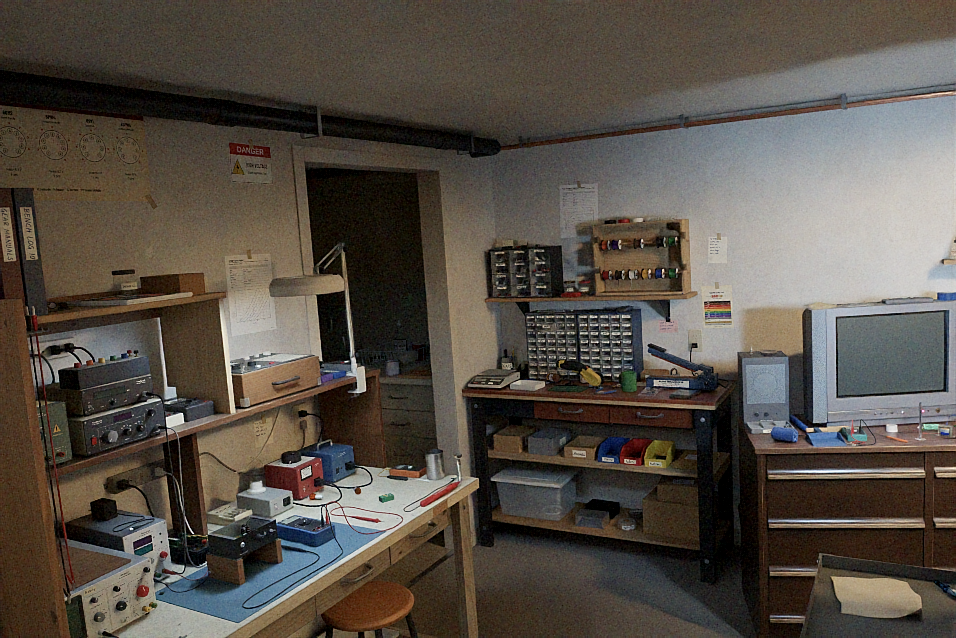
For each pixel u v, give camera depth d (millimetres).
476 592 3518
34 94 1825
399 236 4346
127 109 2059
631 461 3645
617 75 2513
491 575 3684
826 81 2877
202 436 2504
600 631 3102
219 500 2565
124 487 2191
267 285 2761
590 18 1796
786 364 3055
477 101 2838
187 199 2454
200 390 2280
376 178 4362
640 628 3103
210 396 2261
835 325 2913
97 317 2131
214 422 2157
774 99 3257
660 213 3805
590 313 3873
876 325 2915
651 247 3838
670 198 3771
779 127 3479
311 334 2952
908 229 3276
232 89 2315
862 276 3391
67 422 1787
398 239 4352
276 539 2055
